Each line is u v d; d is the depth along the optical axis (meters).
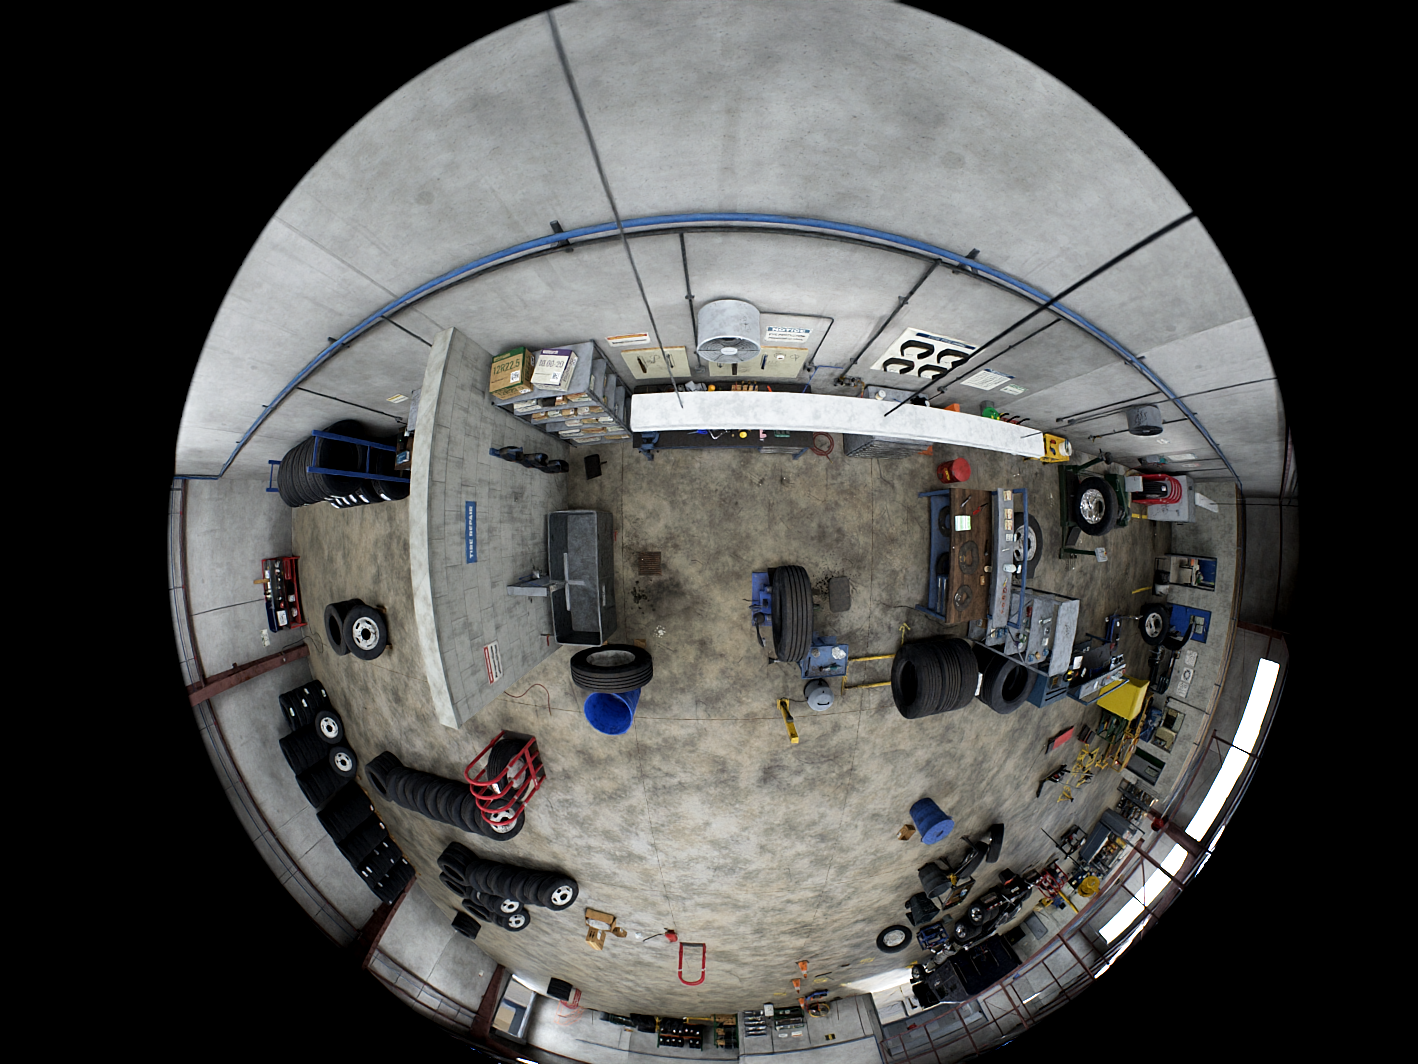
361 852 2.962
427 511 1.885
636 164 0.876
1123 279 0.724
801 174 0.970
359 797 4.247
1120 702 4.255
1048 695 3.868
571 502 4.518
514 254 1.304
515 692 4.626
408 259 0.929
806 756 4.799
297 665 3.932
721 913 5.008
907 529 4.665
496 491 2.814
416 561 1.894
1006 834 5.181
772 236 1.454
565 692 4.645
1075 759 5.146
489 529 2.721
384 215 0.505
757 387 3.571
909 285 1.740
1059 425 3.695
